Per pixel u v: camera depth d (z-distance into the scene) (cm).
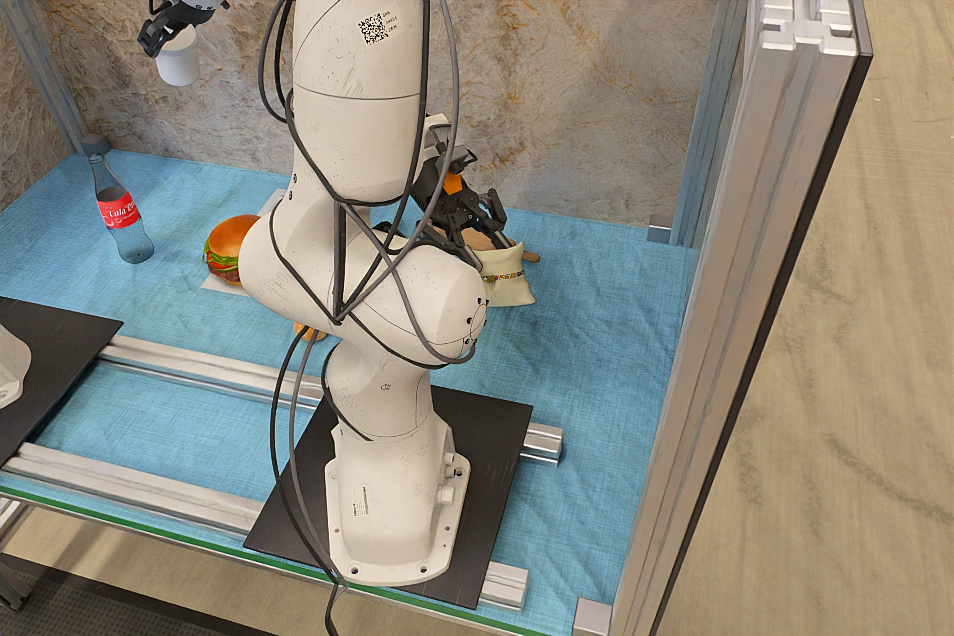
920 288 222.3
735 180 36.4
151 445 104.0
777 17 33.2
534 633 84.8
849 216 247.4
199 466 101.3
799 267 230.5
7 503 154.7
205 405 108.8
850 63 31.0
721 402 48.1
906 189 256.9
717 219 38.3
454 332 64.0
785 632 152.6
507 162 132.7
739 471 179.8
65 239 137.4
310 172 60.3
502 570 85.3
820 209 250.6
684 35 108.1
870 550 164.6
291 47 128.2
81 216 142.3
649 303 120.9
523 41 115.6
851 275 227.3
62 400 110.3
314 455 96.5
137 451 103.4
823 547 165.4
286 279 66.9
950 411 190.4
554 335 116.5
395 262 61.2
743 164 35.6
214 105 142.3
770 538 167.3
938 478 176.8
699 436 51.3
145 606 159.8
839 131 33.2
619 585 76.1
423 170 101.1
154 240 136.4
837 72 31.4
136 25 134.0
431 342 63.8
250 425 105.9
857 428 187.6
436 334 63.4
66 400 110.2
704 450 52.2
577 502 95.7
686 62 110.8
